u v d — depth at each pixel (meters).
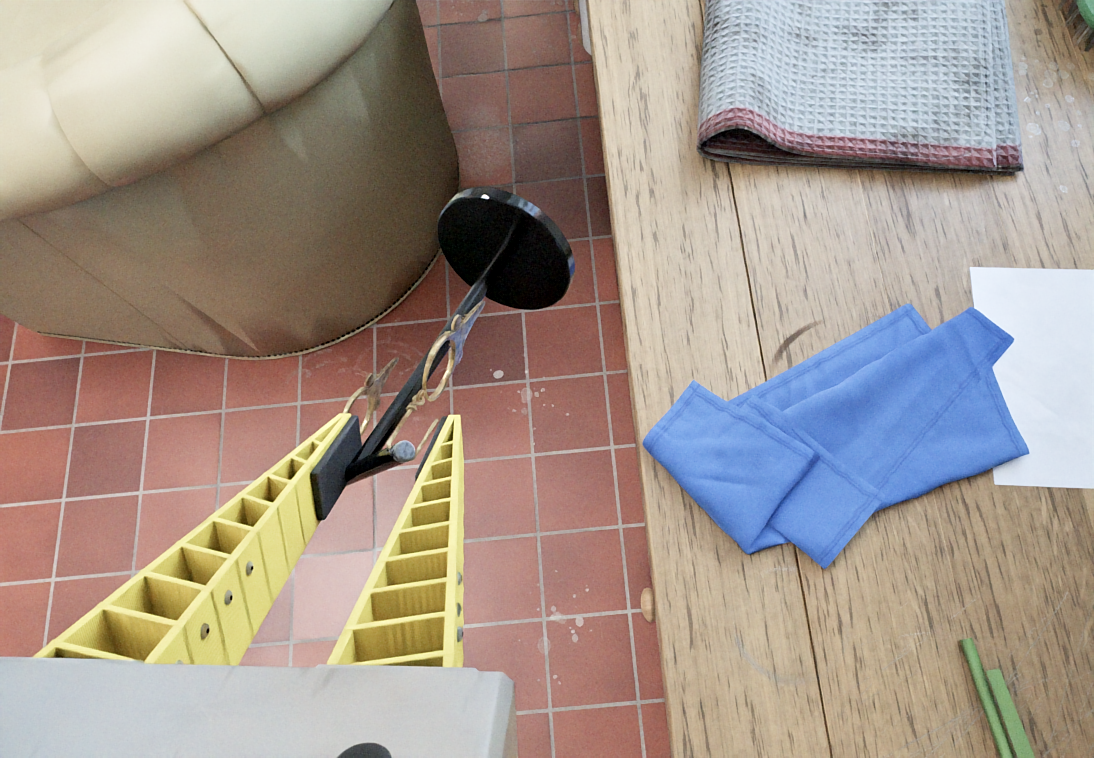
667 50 0.684
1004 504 0.543
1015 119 0.630
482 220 0.240
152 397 1.598
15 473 1.561
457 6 1.888
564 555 1.449
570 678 1.379
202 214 1.121
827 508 0.542
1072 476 0.546
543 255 0.242
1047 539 0.533
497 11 1.876
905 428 0.560
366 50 1.113
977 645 0.514
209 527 0.160
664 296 0.608
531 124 1.767
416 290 1.645
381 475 1.519
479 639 1.409
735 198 0.633
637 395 0.583
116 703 0.089
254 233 1.204
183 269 1.242
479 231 0.245
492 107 1.786
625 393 1.546
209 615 0.138
